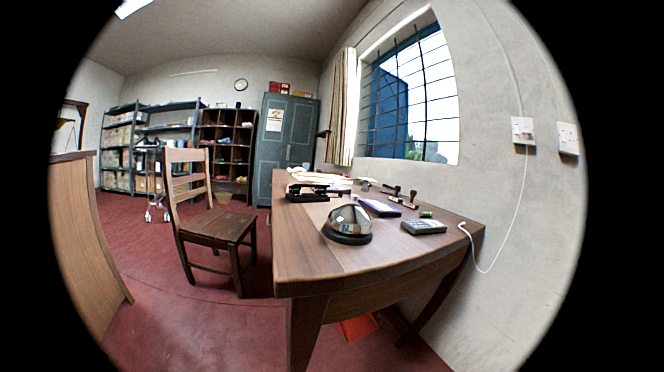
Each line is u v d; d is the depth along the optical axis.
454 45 0.311
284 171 1.199
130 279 0.401
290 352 0.188
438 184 0.558
